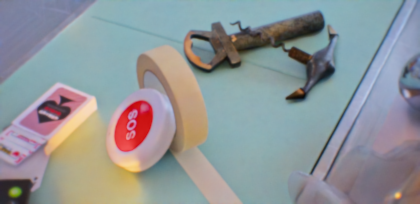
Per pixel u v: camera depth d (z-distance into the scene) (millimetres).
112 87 599
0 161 523
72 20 686
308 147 531
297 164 518
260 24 665
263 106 571
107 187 508
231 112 567
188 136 490
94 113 573
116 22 677
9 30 679
